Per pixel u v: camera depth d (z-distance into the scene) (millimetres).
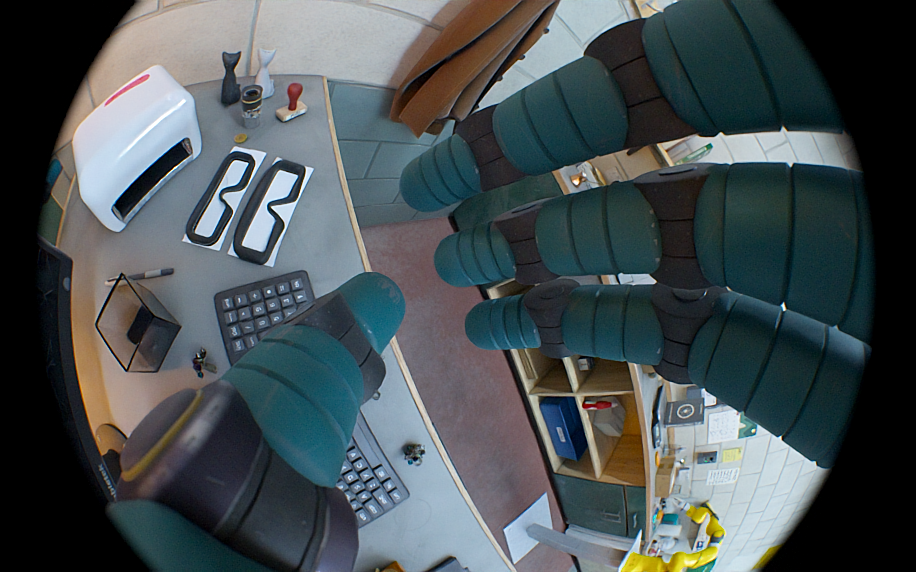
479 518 304
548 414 1486
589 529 1184
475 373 1477
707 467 827
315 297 298
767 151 431
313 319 56
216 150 244
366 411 287
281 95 336
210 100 236
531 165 65
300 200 320
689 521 787
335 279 322
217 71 229
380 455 262
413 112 535
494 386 1525
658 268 51
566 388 1346
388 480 248
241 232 246
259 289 239
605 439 1310
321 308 59
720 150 681
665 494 788
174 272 181
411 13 338
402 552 217
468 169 77
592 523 1161
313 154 352
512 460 1402
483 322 108
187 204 206
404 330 1310
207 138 233
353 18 300
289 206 307
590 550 784
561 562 1238
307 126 358
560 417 1400
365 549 195
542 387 1519
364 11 293
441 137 869
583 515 1233
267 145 303
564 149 55
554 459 1477
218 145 246
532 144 58
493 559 274
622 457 1226
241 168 269
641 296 64
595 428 1268
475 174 78
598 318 73
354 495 219
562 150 55
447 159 78
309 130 358
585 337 77
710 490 737
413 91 534
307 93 374
